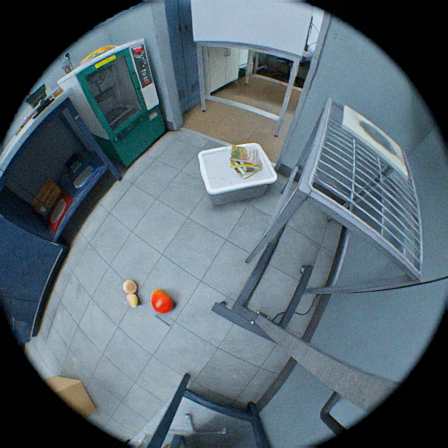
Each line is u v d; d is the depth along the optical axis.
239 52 1.468
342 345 0.478
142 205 1.137
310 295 0.913
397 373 0.149
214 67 1.346
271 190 1.190
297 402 0.422
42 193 0.847
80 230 1.057
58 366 0.572
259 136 1.423
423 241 0.300
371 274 0.559
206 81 1.483
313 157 0.309
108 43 0.578
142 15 0.368
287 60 1.570
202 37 0.757
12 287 0.415
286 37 0.554
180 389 0.539
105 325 0.808
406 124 0.357
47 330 0.693
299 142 0.924
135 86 0.802
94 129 0.897
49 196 0.843
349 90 0.460
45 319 0.730
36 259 0.637
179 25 0.660
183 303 0.901
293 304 0.788
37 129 0.379
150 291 0.919
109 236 1.044
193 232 1.065
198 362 0.763
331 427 0.070
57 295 0.838
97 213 1.114
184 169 1.257
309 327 0.809
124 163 1.192
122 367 0.702
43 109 0.338
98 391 0.572
